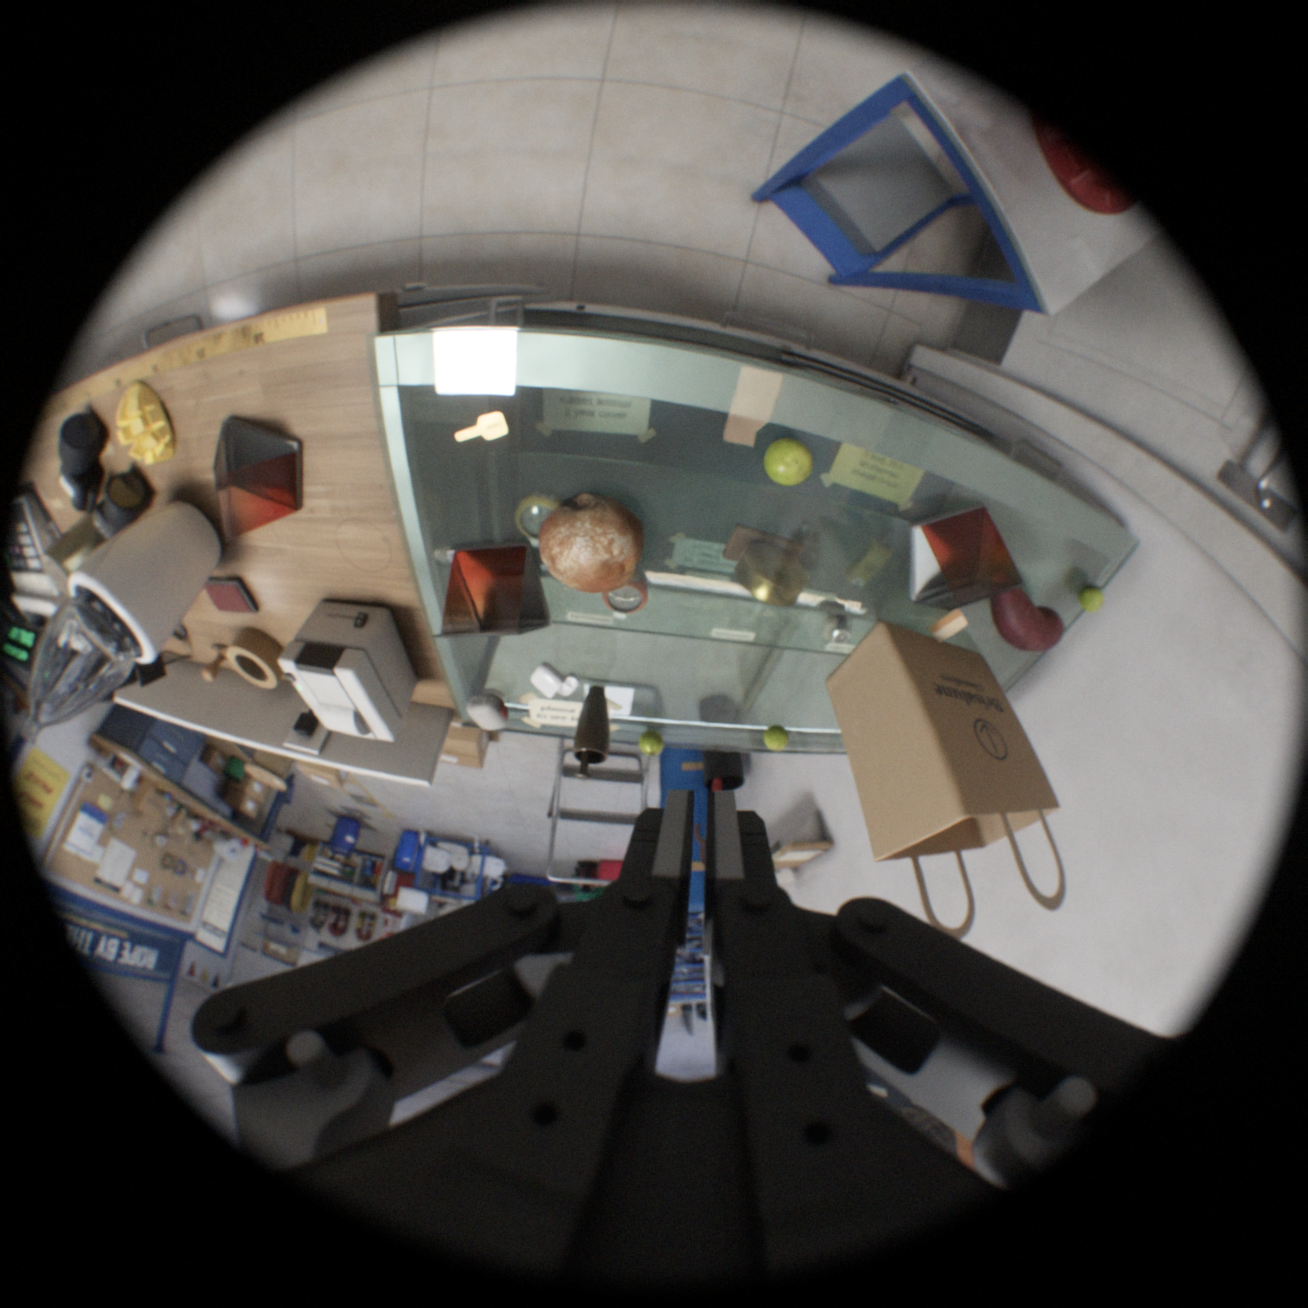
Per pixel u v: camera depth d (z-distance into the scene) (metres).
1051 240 0.212
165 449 0.272
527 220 0.715
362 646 0.449
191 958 3.070
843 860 1.131
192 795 2.001
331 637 0.446
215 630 0.531
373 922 5.383
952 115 0.145
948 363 0.791
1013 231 0.222
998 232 0.243
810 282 0.839
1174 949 0.214
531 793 3.238
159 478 0.308
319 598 0.491
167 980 1.484
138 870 1.569
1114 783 0.402
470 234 0.722
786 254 0.788
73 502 0.243
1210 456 0.274
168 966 1.564
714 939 0.060
